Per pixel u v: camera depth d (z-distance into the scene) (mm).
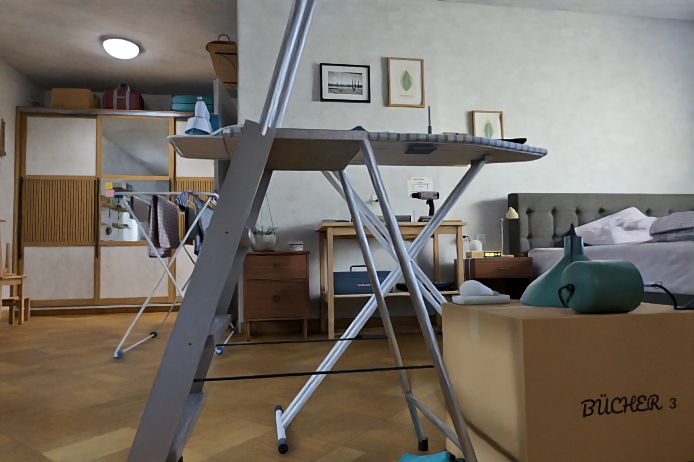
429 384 1909
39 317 4807
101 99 5760
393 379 2001
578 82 4044
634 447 910
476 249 3489
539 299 1130
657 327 937
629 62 4142
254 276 3051
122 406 1687
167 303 5172
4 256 4769
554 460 878
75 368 2339
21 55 4719
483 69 3903
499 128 3870
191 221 3210
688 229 2356
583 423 894
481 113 3852
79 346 2990
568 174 3972
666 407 929
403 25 3740
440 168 3715
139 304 5108
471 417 1097
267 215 3466
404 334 3231
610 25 4133
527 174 3909
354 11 3679
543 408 880
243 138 854
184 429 892
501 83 3922
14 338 3387
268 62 3540
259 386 1928
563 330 898
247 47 3520
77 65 4977
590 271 917
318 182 3545
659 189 4111
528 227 3682
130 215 2602
